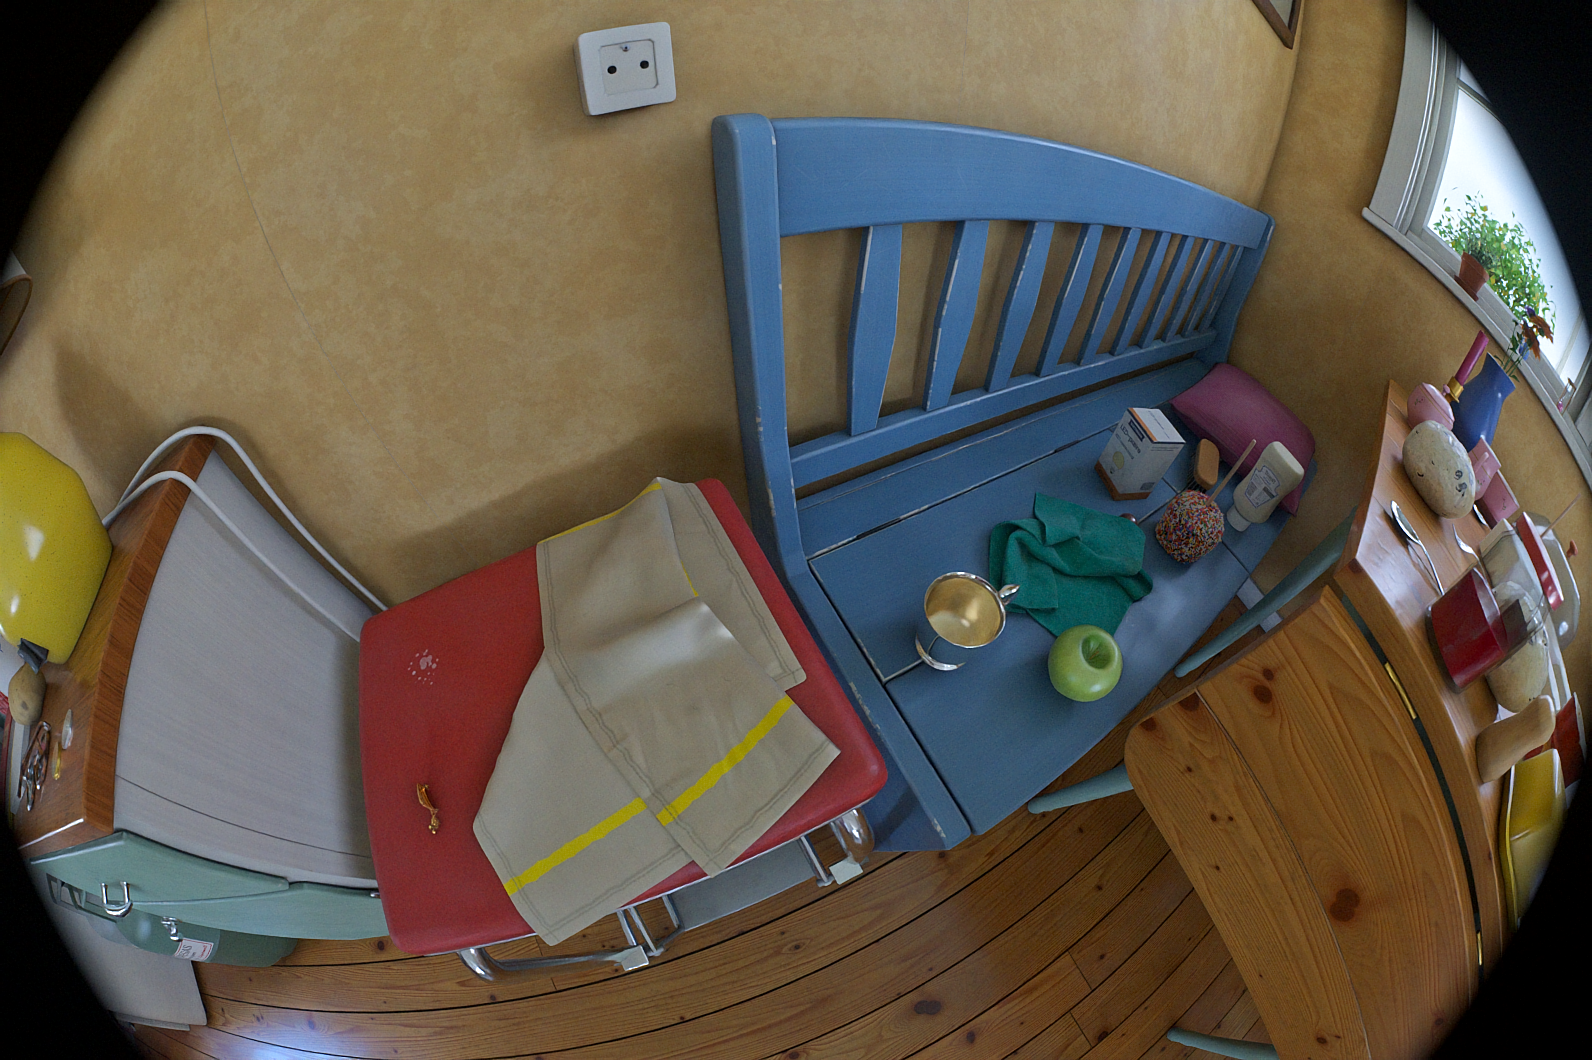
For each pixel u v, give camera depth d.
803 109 0.257
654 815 0.225
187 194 0.077
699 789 0.233
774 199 0.254
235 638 0.188
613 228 0.275
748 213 0.255
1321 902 0.149
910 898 0.644
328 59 0.089
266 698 0.201
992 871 0.659
